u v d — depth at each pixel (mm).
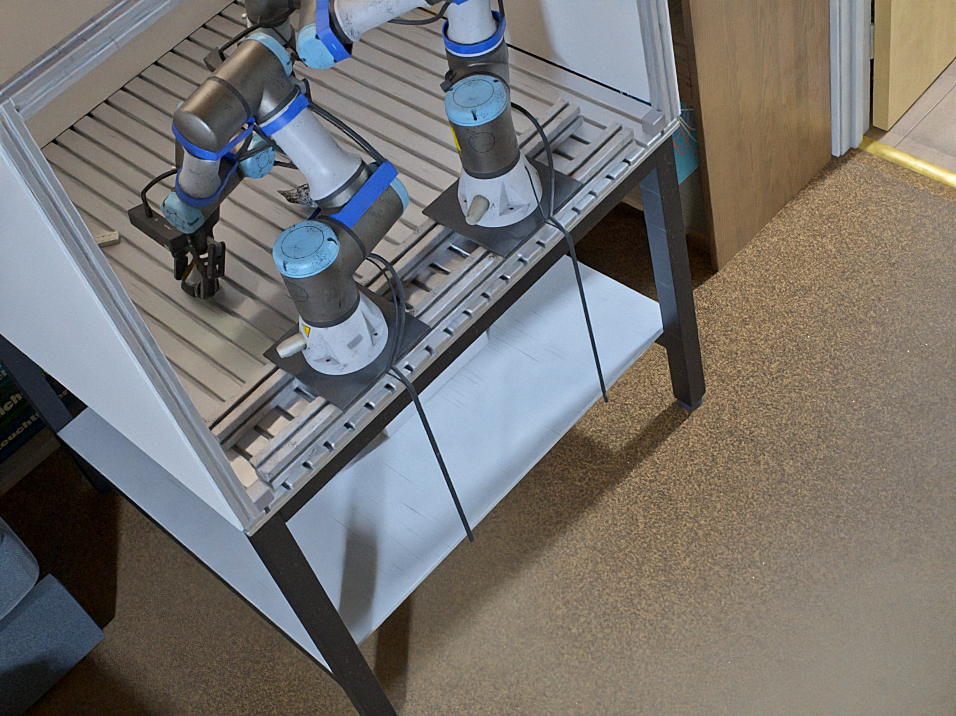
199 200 1910
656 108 2173
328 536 2462
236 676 2596
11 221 1526
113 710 2608
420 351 1994
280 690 2556
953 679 2289
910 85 3093
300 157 1845
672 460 2687
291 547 1976
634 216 3127
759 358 2797
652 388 2809
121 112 2552
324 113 1829
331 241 1815
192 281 2200
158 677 2633
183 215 1925
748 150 2819
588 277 2719
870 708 2289
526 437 2504
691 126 2975
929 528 2473
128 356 1580
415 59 2438
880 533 2488
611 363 2569
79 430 2761
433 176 2231
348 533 2456
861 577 2442
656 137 2175
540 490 2711
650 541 2583
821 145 3041
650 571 2543
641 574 2543
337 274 1837
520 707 2429
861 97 3014
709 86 2602
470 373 2629
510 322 2689
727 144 2748
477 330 2072
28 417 3016
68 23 2440
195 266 2221
